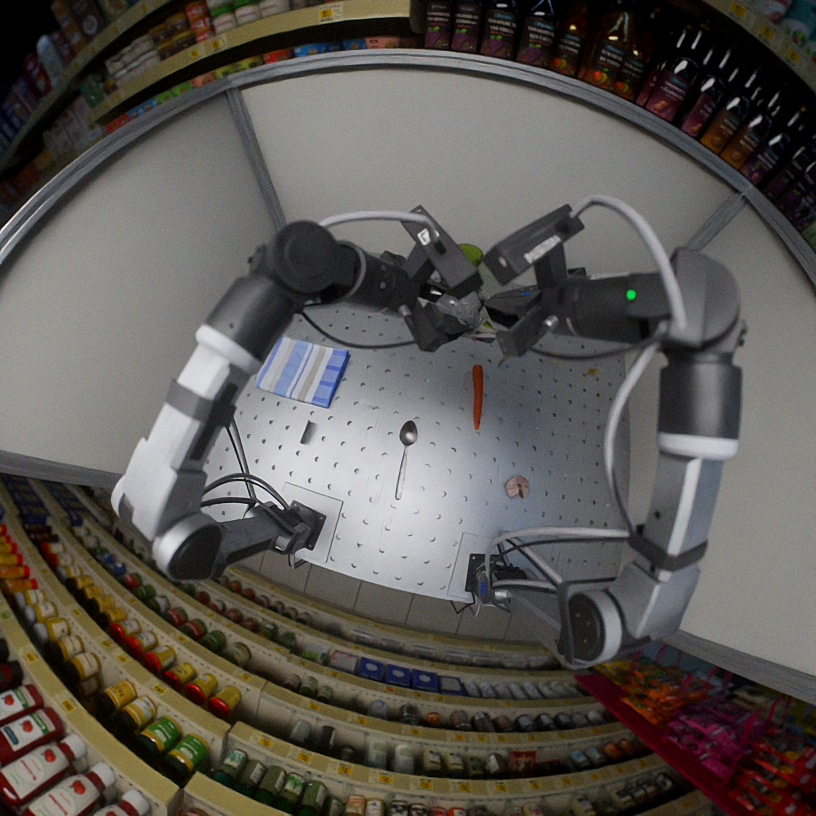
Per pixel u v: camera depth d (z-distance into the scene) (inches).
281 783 9.29
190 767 7.28
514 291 10.85
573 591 19.63
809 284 5.51
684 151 9.42
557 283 7.72
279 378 25.43
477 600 19.00
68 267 8.37
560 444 24.31
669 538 4.51
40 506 23.34
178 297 18.89
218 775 7.67
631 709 17.75
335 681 24.90
